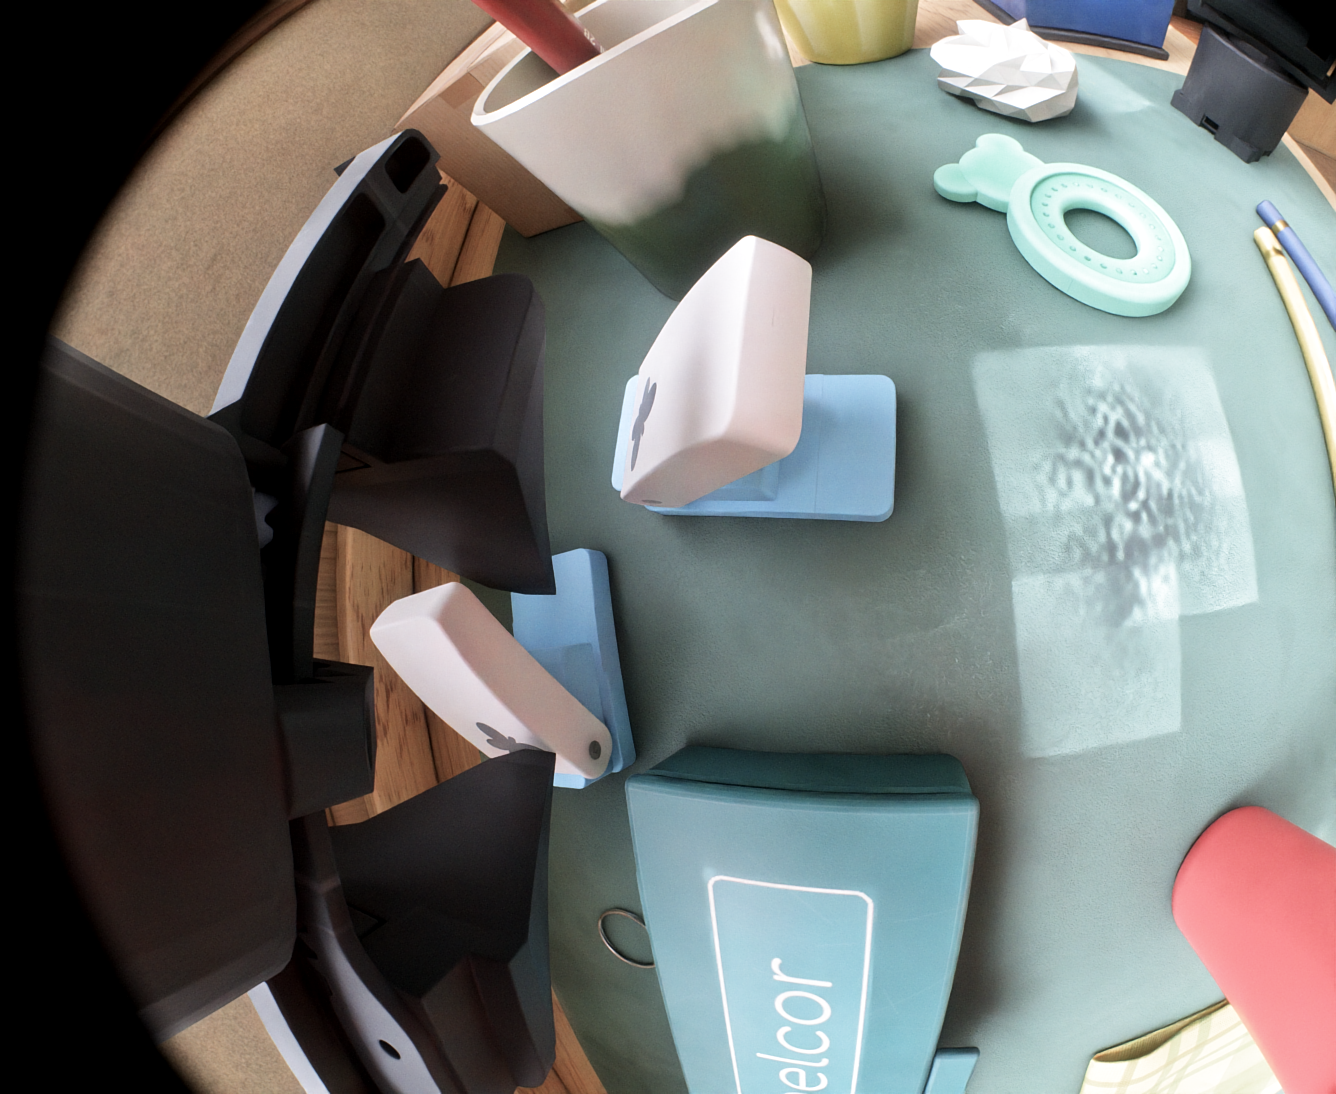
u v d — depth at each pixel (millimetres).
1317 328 71
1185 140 81
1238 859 66
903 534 123
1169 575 99
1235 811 81
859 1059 85
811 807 93
